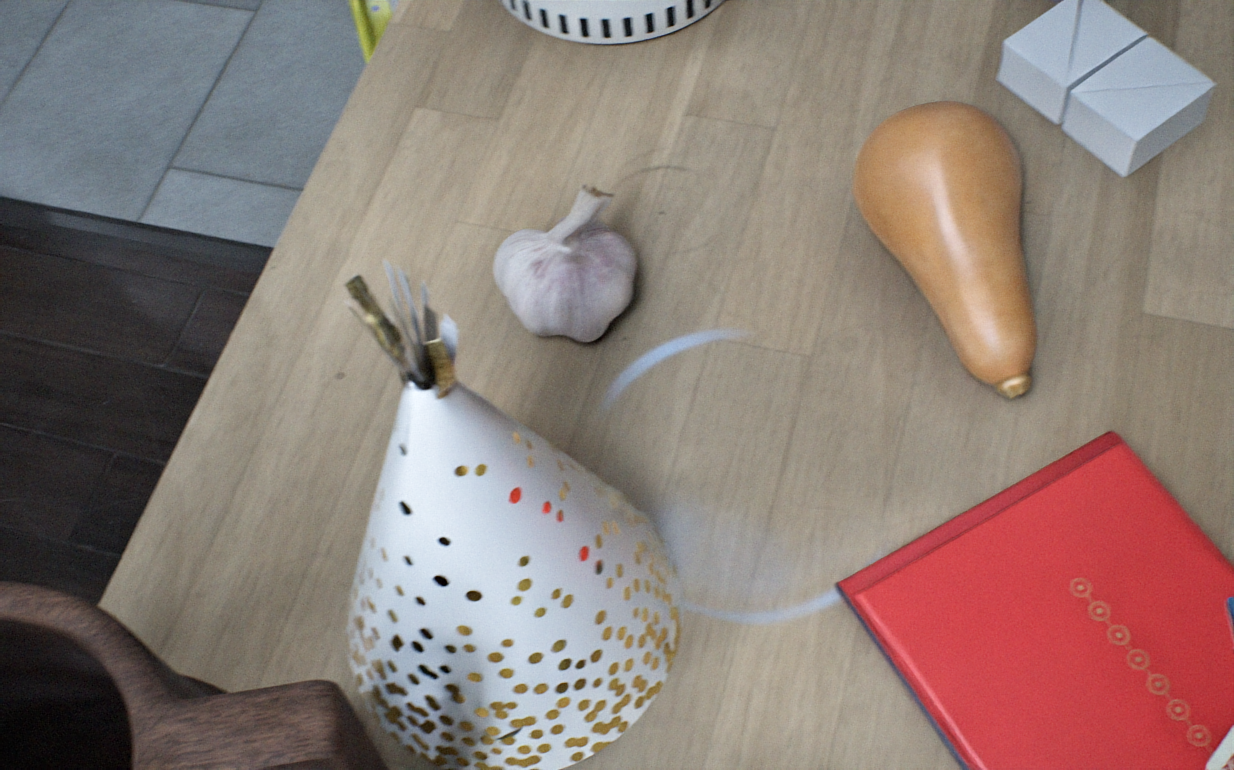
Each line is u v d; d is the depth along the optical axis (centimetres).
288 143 204.9
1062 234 62.9
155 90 212.8
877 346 60.8
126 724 48.2
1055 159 65.1
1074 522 54.6
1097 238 62.6
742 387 60.3
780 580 55.7
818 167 66.0
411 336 41.3
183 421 182.1
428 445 42.9
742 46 70.3
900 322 61.3
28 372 188.2
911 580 54.1
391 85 71.0
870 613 53.7
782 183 65.7
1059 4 66.7
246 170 202.9
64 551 173.9
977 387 59.3
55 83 215.5
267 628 56.6
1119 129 62.6
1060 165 64.9
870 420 59.0
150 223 199.5
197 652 56.3
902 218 58.4
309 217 67.2
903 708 52.7
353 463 60.1
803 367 60.6
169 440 180.8
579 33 70.4
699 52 70.4
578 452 59.4
